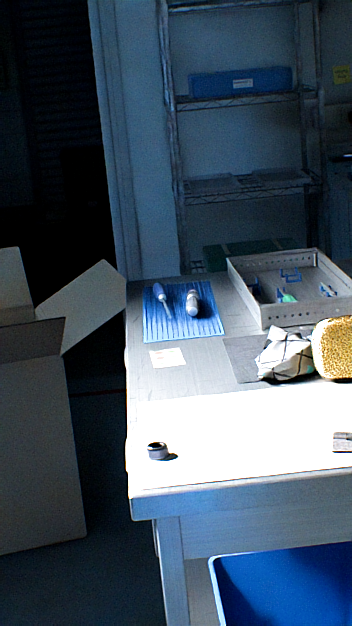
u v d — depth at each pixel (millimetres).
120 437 3899
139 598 2763
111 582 2859
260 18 4062
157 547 1475
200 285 2424
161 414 1629
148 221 4278
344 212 3708
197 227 4298
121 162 4188
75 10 8316
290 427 1526
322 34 4094
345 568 2006
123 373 4633
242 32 4075
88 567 2953
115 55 4061
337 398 1624
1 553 3067
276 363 1722
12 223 8865
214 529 1451
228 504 1363
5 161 8706
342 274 2242
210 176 4133
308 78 4143
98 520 3239
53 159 8664
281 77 3744
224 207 4279
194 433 1539
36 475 3033
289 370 1715
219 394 1693
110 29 4030
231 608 2009
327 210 3804
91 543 3094
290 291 2287
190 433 1541
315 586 2011
